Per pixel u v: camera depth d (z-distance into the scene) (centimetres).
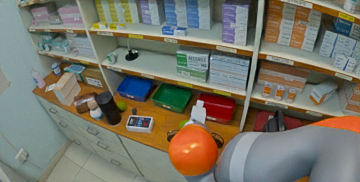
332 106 79.1
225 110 121.4
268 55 72.0
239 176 35.0
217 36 83.3
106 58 122.8
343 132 24.9
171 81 103.5
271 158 32.3
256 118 112.3
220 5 86.8
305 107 81.3
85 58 126.1
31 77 152.0
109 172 187.2
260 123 109.4
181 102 129.3
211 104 125.9
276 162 31.6
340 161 21.3
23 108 147.2
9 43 121.4
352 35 57.8
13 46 126.2
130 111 127.7
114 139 130.6
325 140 27.2
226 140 106.8
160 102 122.5
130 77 142.1
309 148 29.4
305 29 67.1
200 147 47.1
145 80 138.3
